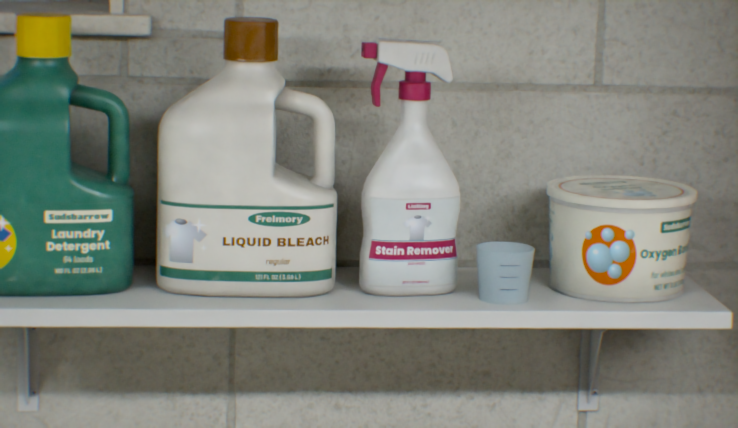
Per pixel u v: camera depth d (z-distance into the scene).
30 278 2.161
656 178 2.399
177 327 2.364
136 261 2.347
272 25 2.185
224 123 2.162
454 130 2.360
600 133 2.381
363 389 2.402
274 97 2.178
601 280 2.228
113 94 2.199
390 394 2.407
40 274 2.162
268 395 2.390
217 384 2.381
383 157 2.213
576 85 2.370
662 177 2.399
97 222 2.167
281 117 2.334
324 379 2.394
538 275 2.357
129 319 2.130
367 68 2.336
